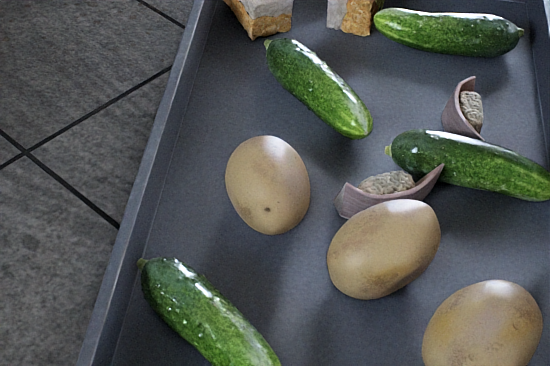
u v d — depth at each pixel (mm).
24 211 668
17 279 623
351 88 720
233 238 642
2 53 799
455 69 790
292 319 595
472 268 632
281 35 814
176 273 569
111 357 562
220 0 849
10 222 660
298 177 615
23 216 664
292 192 607
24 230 655
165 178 680
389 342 585
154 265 577
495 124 741
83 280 625
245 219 619
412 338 588
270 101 749
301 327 590
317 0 856
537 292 619
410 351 581
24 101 755
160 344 576
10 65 788
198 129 721
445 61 798
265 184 600
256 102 747
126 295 588
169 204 662
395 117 741
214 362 548
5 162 703
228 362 539
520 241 651
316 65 726
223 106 742
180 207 661
